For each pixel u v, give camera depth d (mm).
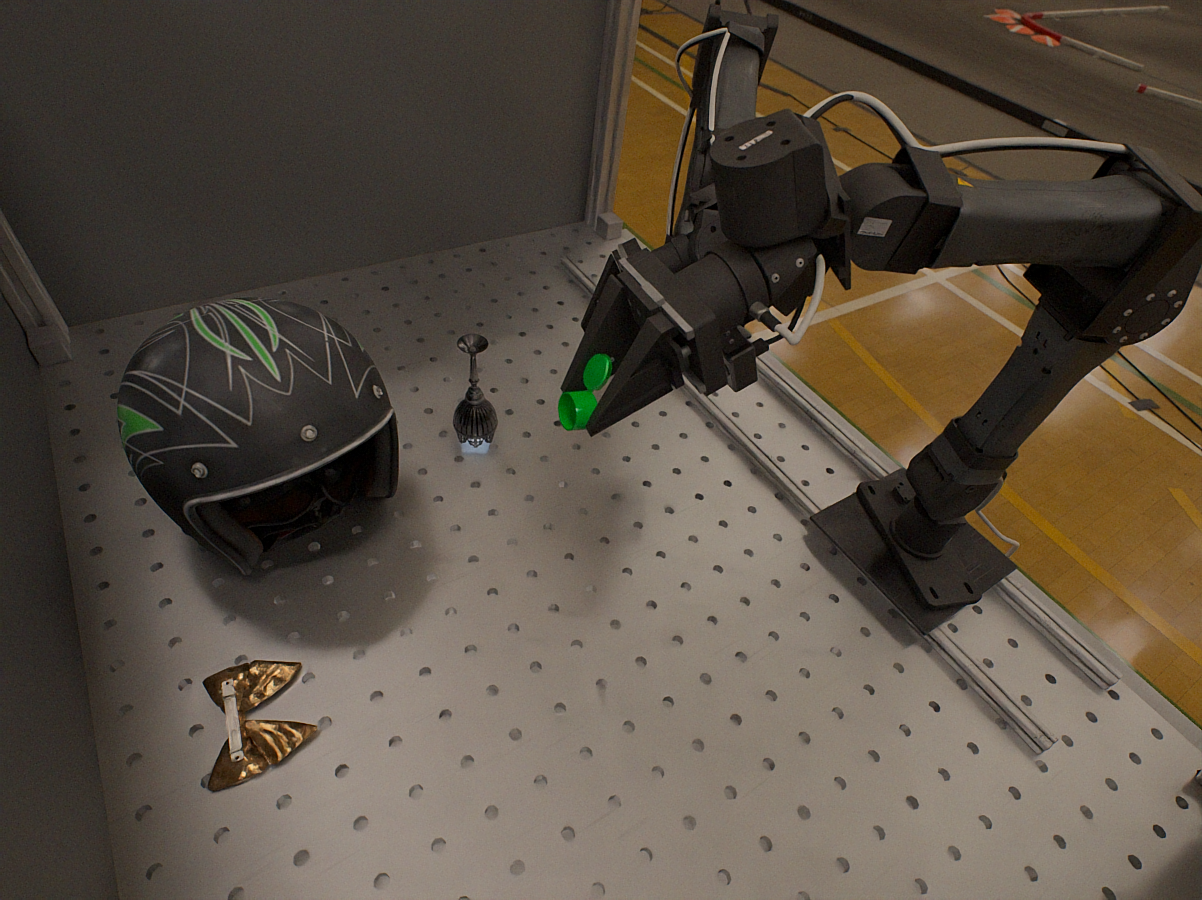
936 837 631
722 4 5653
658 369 488
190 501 598
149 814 578
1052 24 6699
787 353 2386
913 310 2687
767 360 1112
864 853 614
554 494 859
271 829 571
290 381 595
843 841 619
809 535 863
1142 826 662
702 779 642
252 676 650
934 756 684
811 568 828
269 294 1068
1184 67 6117
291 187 1000
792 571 821
